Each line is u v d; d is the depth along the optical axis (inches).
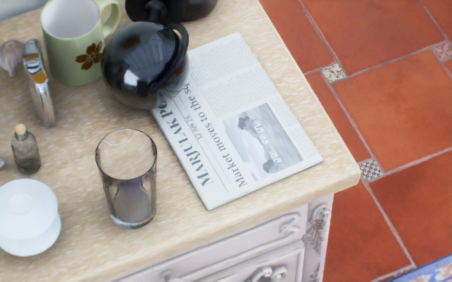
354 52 129.71
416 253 115.64
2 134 75.66
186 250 74.28
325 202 77.71
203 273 78.28
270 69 78.50
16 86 77.81
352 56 129.40
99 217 72.19
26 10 82.28
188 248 72.33
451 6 133.46
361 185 120.09
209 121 75.77
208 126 75.56
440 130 123.86
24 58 72.48
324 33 131.22
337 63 128.90
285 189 73.27
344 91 126.72
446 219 117.78
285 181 73.59
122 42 72.74
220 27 80.53
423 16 132.62
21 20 81.00
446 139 123.22
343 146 75.04
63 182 73.61
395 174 120.82
